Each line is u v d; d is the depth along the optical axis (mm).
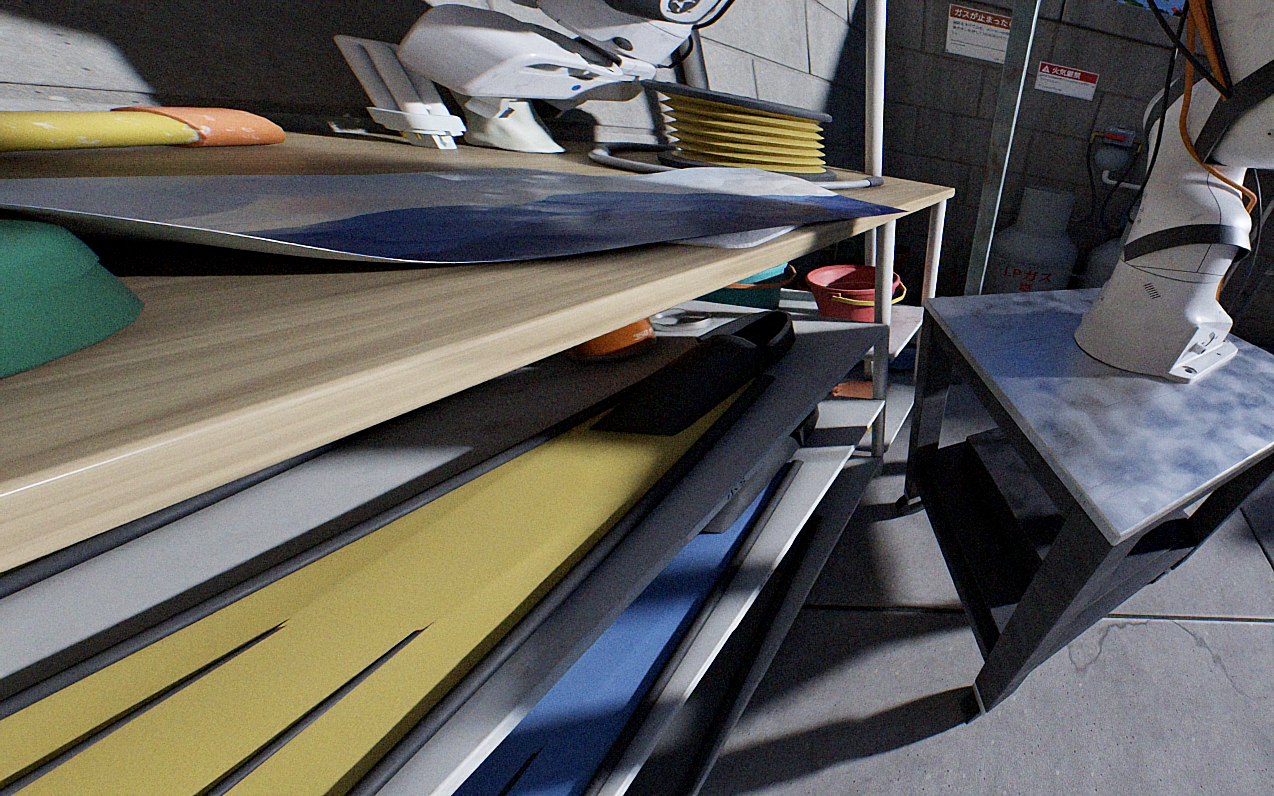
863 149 1266
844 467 730
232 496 233
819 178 514
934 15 1140
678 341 453
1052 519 502
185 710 157
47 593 183
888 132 1316
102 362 93
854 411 636
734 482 299
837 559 640
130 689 160
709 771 379
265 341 107
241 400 90
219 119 238
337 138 310
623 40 337
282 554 212
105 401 84
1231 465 290
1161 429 316
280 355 104
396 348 113
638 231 227
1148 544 580
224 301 119
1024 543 481
